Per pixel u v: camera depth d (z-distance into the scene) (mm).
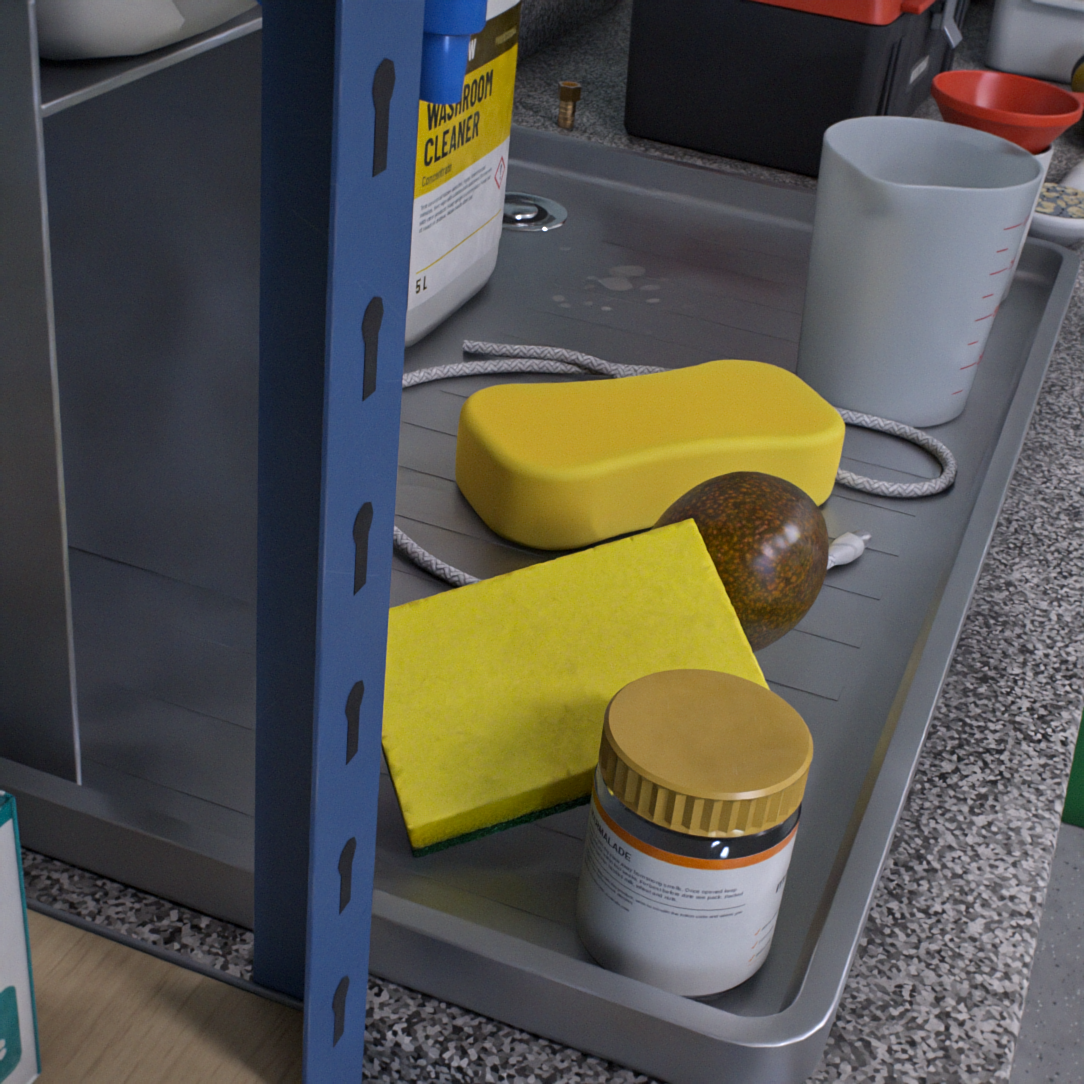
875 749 700
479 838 618
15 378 533
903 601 801
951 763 705
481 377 961
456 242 986
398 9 327
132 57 533
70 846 593
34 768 618
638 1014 531
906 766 649
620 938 559
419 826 595
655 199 1244
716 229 1203
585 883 570
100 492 746
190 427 710
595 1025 540
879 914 622
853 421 953
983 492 847
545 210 1200
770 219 1226
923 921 622
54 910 512
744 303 1092
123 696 680
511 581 645
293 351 387
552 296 1071
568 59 1559
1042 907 637
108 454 734
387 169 343
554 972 539
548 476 782
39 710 602
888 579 816
